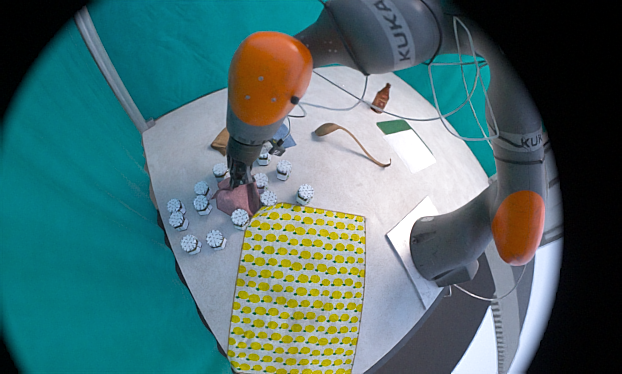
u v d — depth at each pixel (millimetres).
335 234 523
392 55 121
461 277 357
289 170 530
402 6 56
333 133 650
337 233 524
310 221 534
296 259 501
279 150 408
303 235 521
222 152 604
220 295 469
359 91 779
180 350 265
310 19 509
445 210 564
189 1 256
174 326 307
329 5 103
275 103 223
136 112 551
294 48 152
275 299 468
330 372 401
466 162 682
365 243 516
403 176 601
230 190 490
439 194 587
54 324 70
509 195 131
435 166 636
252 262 496
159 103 627
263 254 503
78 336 94
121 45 274
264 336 436
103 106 311
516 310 946
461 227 316
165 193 559
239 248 509
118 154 381
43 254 90
